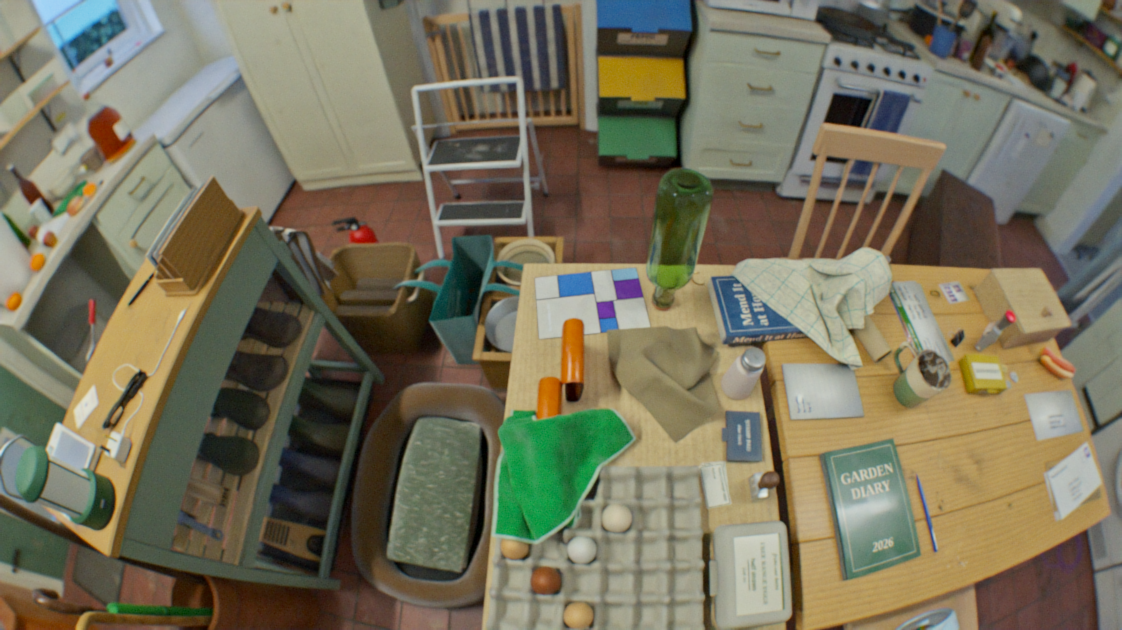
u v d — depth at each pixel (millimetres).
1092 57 1064
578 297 856
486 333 1383
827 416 641
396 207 2170
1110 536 646
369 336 1521
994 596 819
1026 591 776
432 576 1137
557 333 811
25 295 794
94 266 1322
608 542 581
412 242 2004
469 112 2655
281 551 1178
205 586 770
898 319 744
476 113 2429
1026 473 499
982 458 544
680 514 600
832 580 489
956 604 583
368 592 1117
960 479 533
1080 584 676
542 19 1928
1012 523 455
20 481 303
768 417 1299
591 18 1894
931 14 1266
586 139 2403
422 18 1936
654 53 1688
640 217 1999
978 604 825
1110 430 797
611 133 1977
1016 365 635
